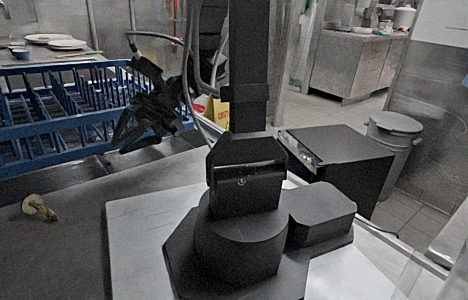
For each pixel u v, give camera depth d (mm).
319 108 3632
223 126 2138
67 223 459
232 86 308
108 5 2036
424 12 1630
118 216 457
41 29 1848
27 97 904
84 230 449
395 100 2003
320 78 3873
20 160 567
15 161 563
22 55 1343
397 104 1999
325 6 3562
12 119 750
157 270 374
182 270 367
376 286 376
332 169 1417
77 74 901
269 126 3015
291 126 3056
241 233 334
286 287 356
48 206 491
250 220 355
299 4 2494
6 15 1044
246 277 344
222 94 326
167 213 471
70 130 1019
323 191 466
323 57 3758
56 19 1877
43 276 374
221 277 357
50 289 359
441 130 1829
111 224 441
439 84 1776
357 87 3641
